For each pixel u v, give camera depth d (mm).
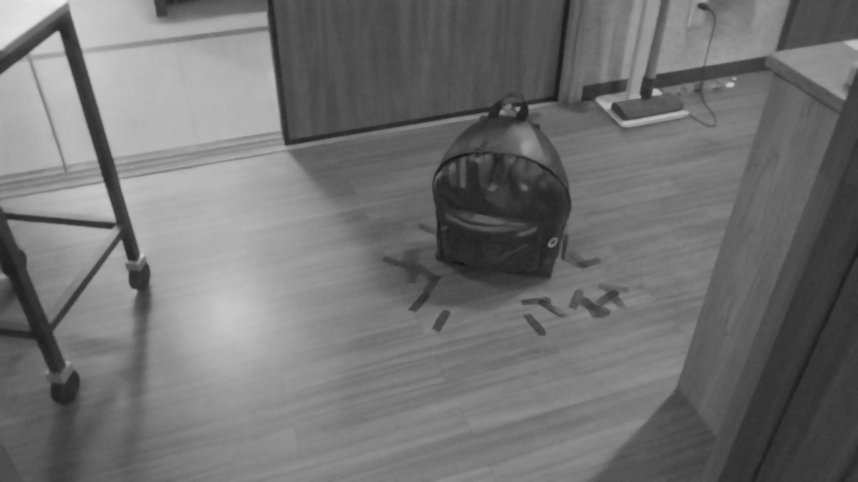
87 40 3034
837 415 981
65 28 1460
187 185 2234
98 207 2143
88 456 1490
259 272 1929
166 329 1767
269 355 1706
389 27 2291
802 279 907
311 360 1695
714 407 1524
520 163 1708
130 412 1576
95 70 2823
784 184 1219
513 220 1758
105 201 2166
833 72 1136
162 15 3227
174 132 2473
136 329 1766
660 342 1750
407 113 2490
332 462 1485
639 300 1861
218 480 1450
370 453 1502
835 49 1201
